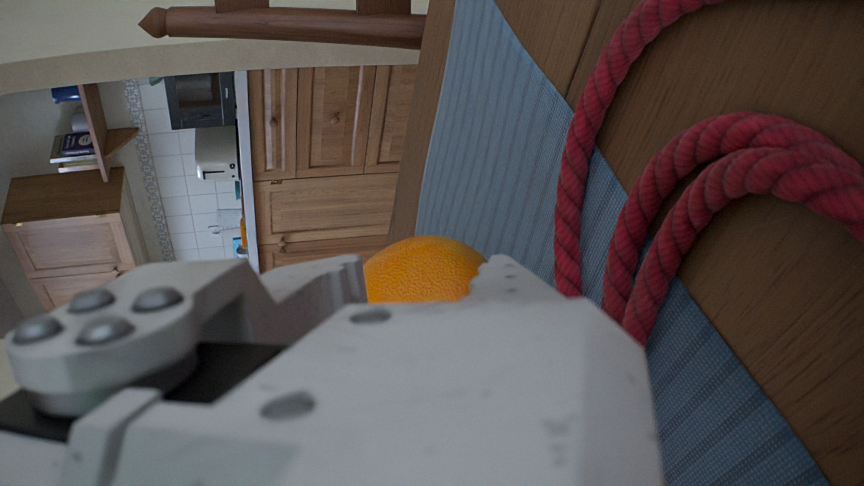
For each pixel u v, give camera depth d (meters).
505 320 0.062
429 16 0.378
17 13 1.787
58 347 0.057
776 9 0.122
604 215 0.207
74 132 2.776
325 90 2.207
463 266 0.272
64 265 3.039
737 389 0.147
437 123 0.380
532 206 0.263
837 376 0.115
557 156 0.236
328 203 2.678
